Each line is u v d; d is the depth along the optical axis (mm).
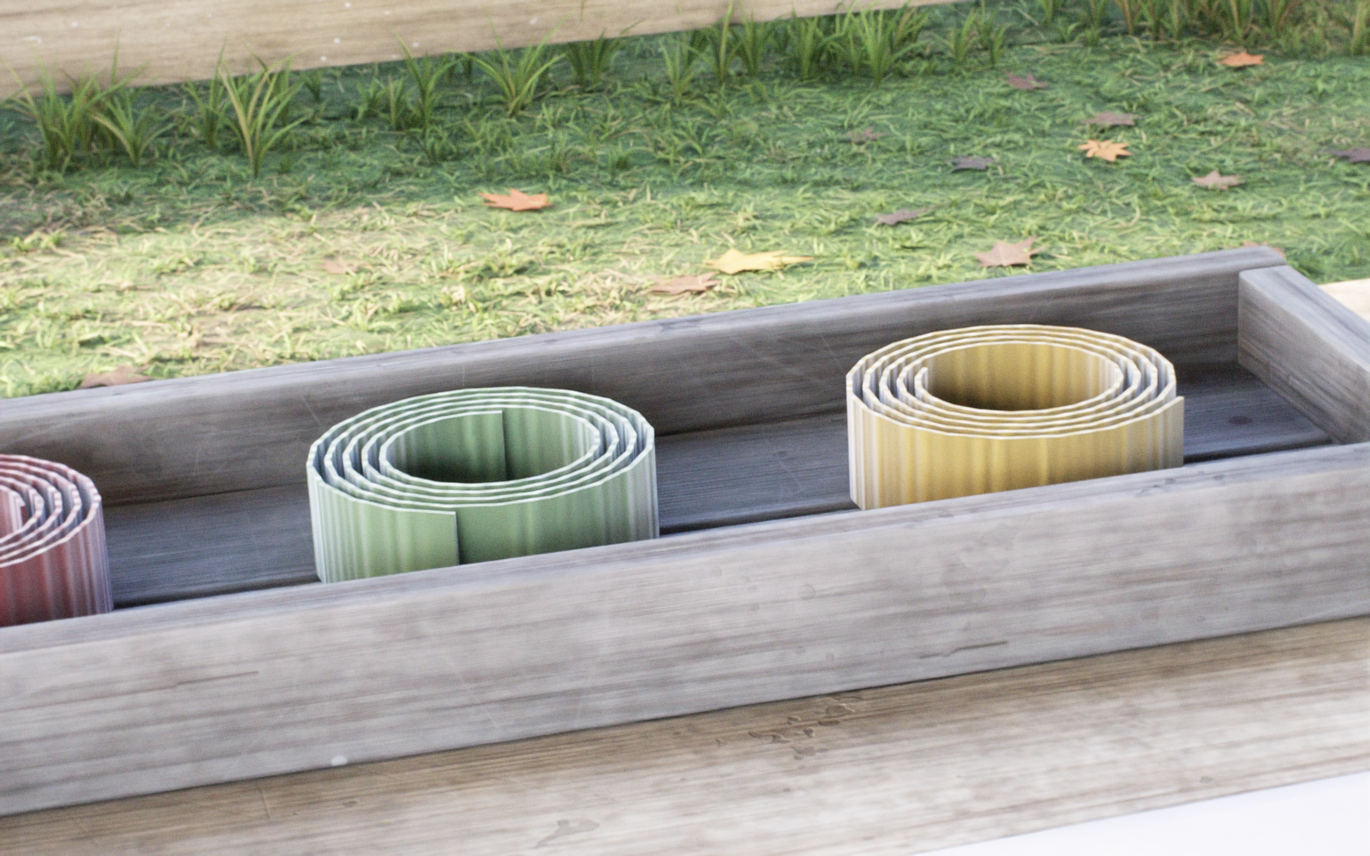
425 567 613
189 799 576
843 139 3732
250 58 3780
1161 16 4068
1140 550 607
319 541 634
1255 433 688
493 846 554
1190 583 611
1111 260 3280
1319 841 541
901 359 675
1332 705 589
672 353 700
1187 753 574
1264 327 713
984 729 587
